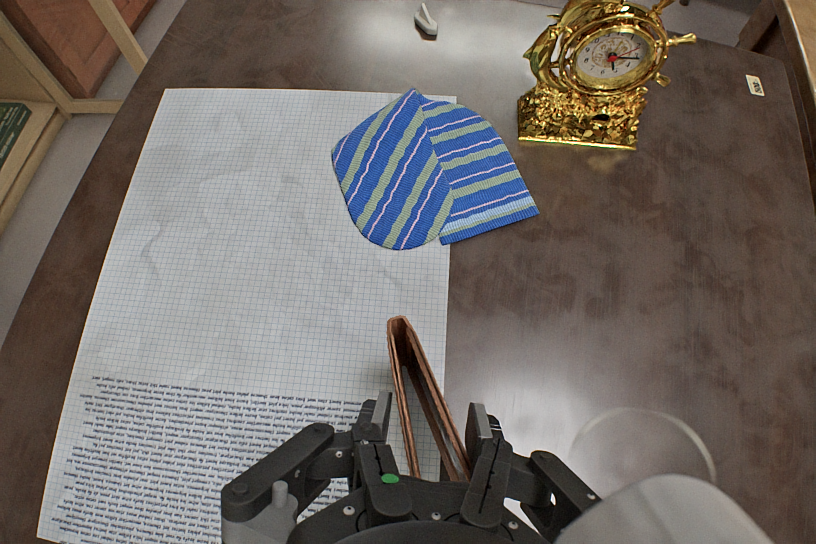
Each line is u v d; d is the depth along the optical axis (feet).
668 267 1.207
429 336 1.148
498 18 1.549
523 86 1.434
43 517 0.993
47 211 4.147
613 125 1.289
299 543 0.401
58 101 4.239
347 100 1.420
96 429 1.072
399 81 1.446
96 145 4.412
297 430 1.071
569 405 1.084
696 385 1.094
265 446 1.058
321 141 1.365
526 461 0.605
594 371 1.112
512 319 1.162
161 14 5.100
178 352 1.140
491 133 1.354
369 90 1.435
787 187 1.298
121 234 1.264
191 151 1.361
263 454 1.052
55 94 4.138
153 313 1.178
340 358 1.131
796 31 1.523
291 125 1.388
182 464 1.044
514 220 1.249
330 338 1.149
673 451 1.040
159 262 1.230
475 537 0.313
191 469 1.040
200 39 1.539
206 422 1.079
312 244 1.243
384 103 1.413
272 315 1.173
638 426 1.063
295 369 1.122
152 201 1.301
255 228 1.263
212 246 1.245
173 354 1.139
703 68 1.470
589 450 1.046
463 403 1.089
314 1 1.594
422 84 1.441
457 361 1.125
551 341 1.140
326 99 1.423
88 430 1.070
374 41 1.513
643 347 1.131
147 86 1.465
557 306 1.173
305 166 1.334
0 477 1.025
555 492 0.529
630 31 0.998
